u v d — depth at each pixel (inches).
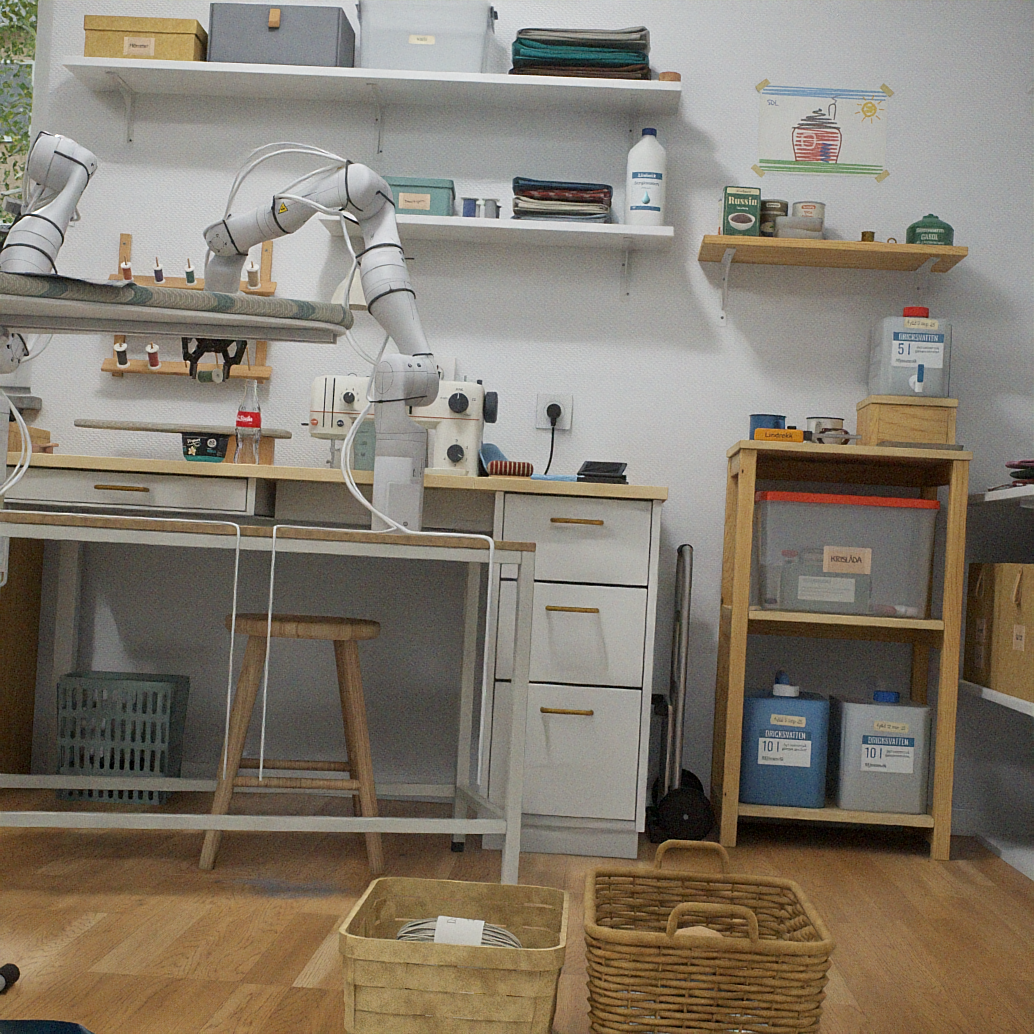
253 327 80.39
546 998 73.55
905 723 144.14
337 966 95.45
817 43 158.79
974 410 157.44
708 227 158.93
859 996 95.22
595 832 135.03
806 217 151.06
